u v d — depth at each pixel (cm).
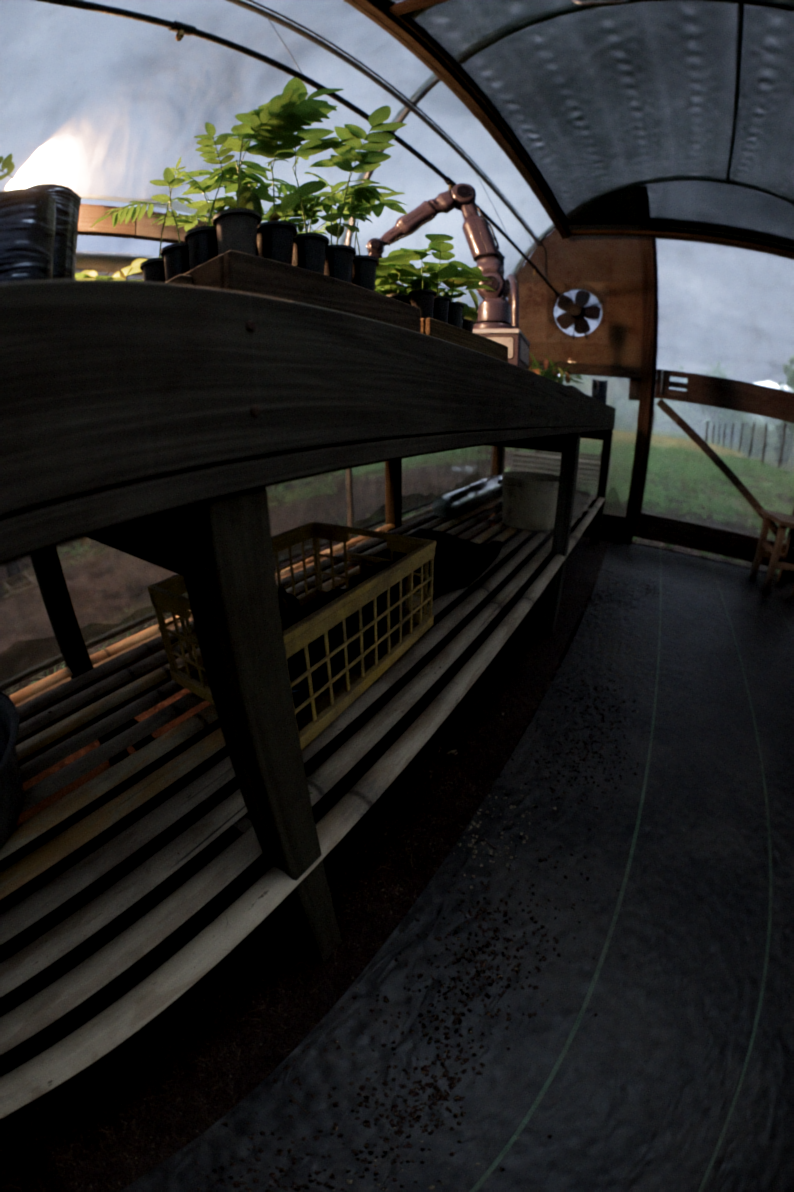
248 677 29.7
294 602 71.1
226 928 34.1
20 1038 15.8
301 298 32.7
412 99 86.3
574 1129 22.7
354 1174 19.5
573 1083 30.2
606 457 222.7
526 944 53.6
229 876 40.4
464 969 50.8
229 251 25.6
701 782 79.4
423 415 40.8
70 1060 16.1
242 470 24.8
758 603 164.4
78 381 15.2
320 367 27.9
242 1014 42.8
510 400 61.1
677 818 71.9
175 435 20.4
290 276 31.0
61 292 13.0
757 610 157.6
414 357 37.2
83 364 15.2
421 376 38.9
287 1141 24.0
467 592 181.5
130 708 66.0
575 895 60.7
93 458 17.0
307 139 27.5
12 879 33.0
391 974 50.6
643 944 49.1
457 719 108.1
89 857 39.1
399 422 37.6
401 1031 41.8
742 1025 28.3
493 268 94.5
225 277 26.6
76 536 17.2
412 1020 43.4
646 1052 31.4
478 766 92.6
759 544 185.9
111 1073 27.5
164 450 20.1
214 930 33.7
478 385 50.3
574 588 184.0
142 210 31.7
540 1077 32.4
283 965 51.4
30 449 14.3
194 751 57.9
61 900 33.2
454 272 57.5
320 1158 21.8
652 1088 25.0
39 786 47.3
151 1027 37.4
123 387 17.2
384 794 86.0
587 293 207.4
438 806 82.6
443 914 60.3
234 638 27.8
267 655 30.9
